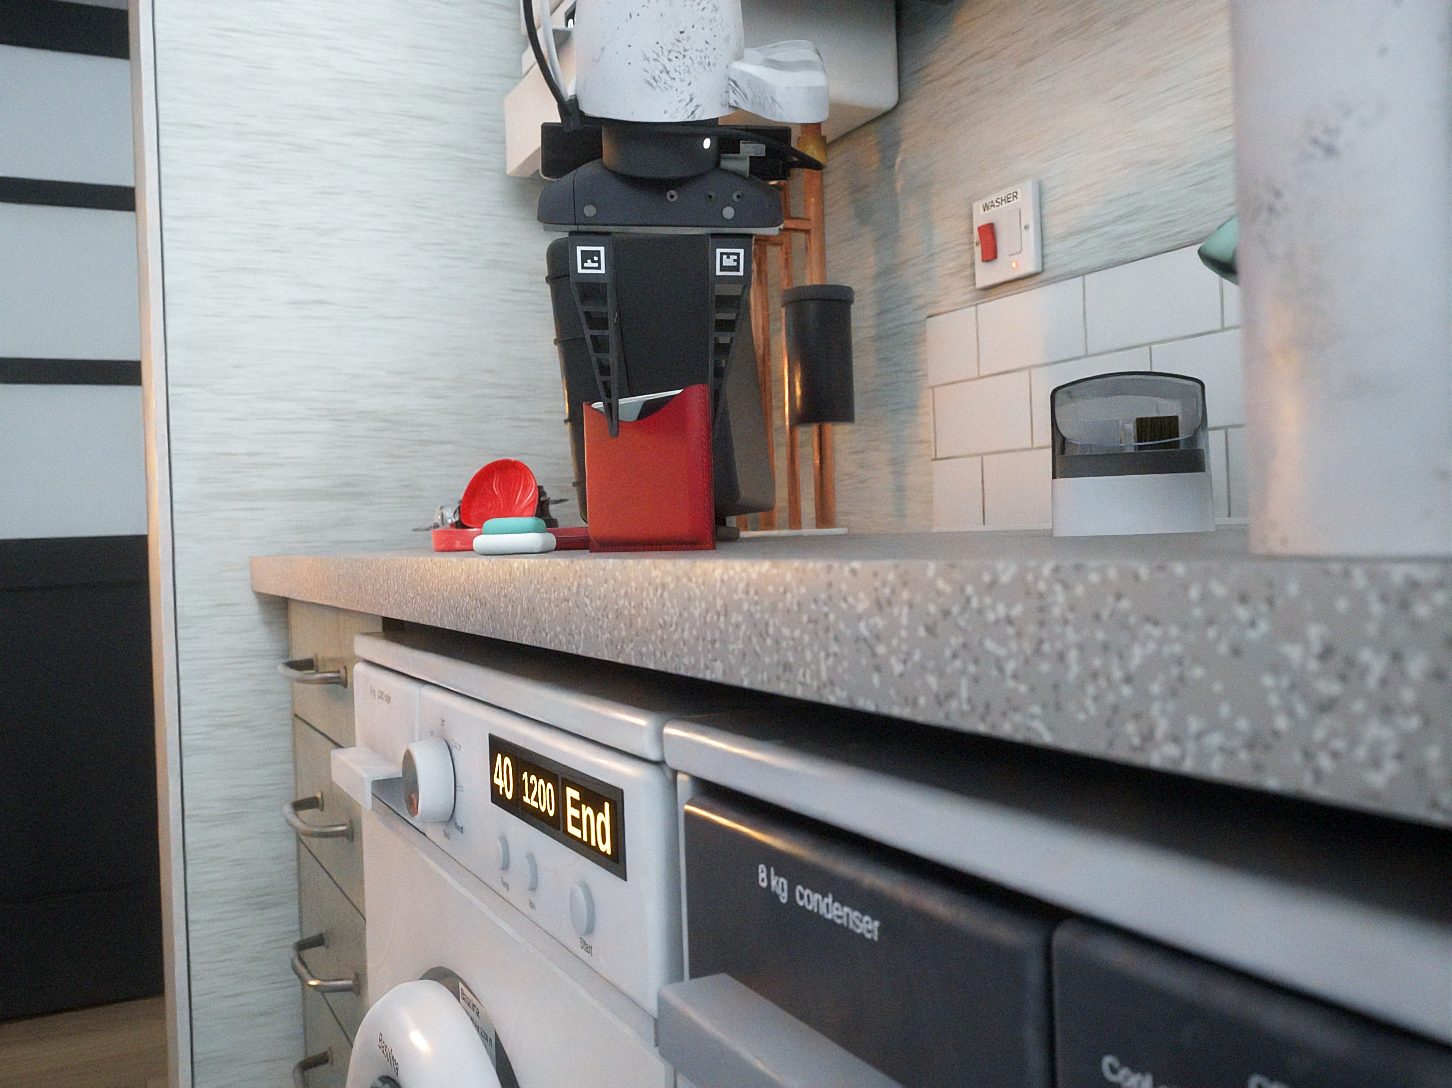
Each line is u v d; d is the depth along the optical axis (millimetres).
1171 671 245
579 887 569
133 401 2672
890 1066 359
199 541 1514
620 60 540
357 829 1180
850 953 376
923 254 1353
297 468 1565
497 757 681
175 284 1507
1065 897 296
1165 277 1047
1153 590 248
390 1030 767
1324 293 231
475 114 1672
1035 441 1194
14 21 2573
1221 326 998
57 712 2600
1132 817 305
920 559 329
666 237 941
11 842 2560
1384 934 224
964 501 1292
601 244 604
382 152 1618
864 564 339
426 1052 718
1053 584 274
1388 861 259
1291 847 272
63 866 2601
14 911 2549
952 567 305
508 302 1688
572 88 586
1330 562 219
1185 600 241
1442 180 214
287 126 1566
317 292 1579
